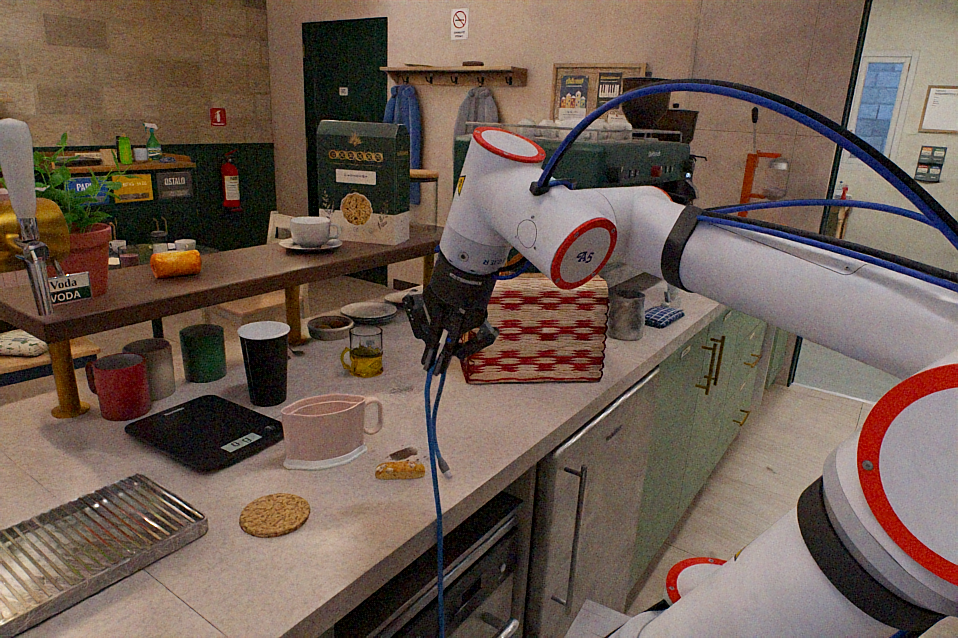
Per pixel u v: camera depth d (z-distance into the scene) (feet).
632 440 4.897
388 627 2.935
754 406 11.093
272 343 3.596
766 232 1.674
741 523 7.777
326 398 3.241
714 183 11.914
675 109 8.740
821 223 11.014
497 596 3.823
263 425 3.396
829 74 10.425
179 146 16.499
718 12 11.169
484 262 2.278
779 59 10.798
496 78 13.972
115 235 13.953
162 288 3.627
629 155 5.771
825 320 1.626
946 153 21.023
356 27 16.006
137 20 14.978
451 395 4.009
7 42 12.959
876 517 1.094
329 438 3.086
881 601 1.153
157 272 3.774
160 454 3.175
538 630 4.145
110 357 3.567
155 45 15.453
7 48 12.977
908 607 1.135
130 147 14.211
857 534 1.138
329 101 17.163
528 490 3.780
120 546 2.480
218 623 2.152
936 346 1.436
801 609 1.286
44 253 2.206
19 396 10.160
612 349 4.948
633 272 6.180
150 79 15.544
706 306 6.248
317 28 16.781
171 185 14.906
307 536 2.622
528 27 13.322
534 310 4.093
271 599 2.272
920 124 21.195
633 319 5.104
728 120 11.506
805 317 1.669
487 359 4.135
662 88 1.322
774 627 1.342
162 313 3.472
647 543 6.224
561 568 4.214
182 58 16.083
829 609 1.243
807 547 1.255
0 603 2.159
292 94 17.915
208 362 3.978
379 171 4.916
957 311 1.431
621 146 5.639
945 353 1.423
